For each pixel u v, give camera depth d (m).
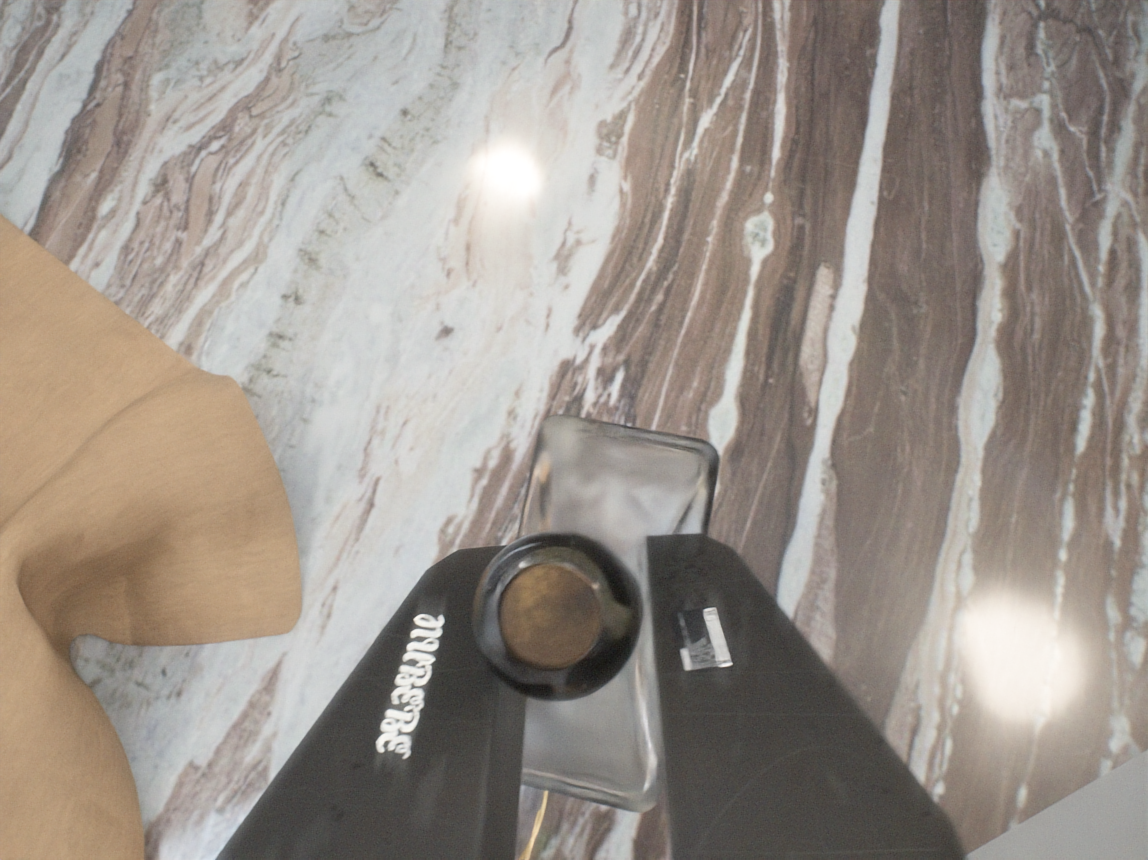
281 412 0.362
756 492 0.342
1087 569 0.326
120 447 0.293
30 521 0.273
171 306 0.384
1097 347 0.364
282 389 0.366
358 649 0.321
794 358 0.365
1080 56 0.429
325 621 0.326
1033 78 0.424
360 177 0.411
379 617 0.326
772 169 0.406
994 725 0.304
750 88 0.427
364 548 0.337
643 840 0.293
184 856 0.294
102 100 0.435
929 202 0.396
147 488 0.293
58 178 0.415
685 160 0.410
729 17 0.447
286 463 0.352
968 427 0.351
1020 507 0.336
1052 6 0.443
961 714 0.306
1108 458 0.344
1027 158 0.405
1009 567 0.327
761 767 0.118
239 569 0.322
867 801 0.113
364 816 0.117
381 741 0.127
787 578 0.327
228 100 0.433
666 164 0.409
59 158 0.420
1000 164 0.404
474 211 0.401
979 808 0.294
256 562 0.324
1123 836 0.290
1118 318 0.369
